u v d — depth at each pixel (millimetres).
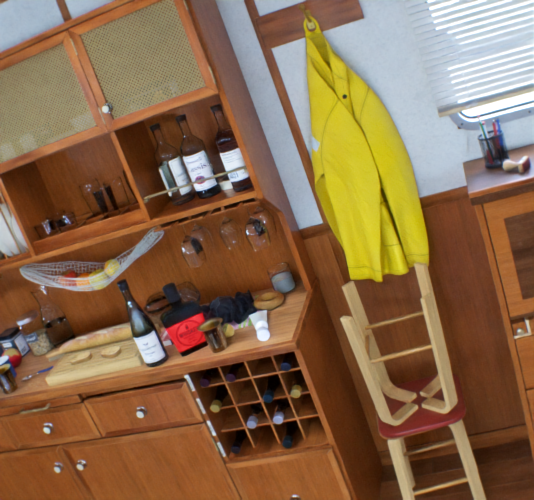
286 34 2187
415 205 2272
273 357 2203
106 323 2757
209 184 2261
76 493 2561
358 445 2500
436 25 2057
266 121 2331
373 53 2172
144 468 2429
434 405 2219
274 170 2337
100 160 2481
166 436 2346
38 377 2521
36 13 2332
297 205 2428
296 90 2270
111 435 2396
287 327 2199
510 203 1909
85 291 2717
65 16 2312
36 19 2341
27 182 2461
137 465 2430
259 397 2275
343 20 2134
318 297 2467
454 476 2568
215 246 2525
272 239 2470
